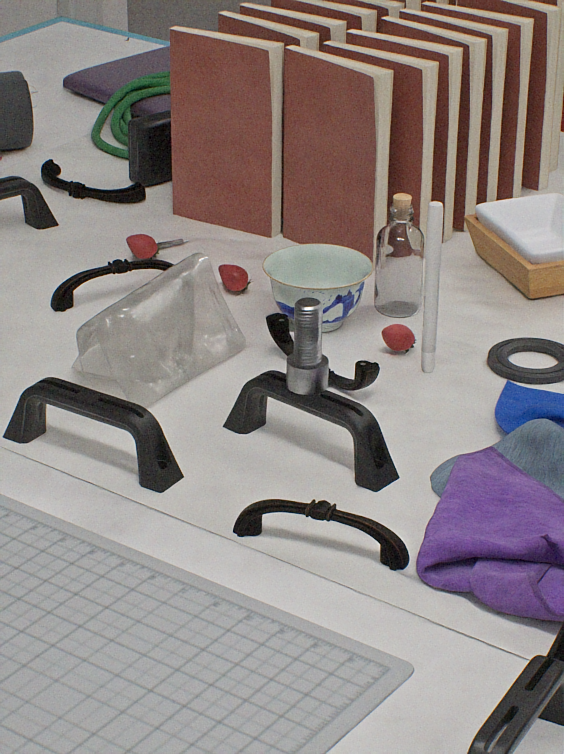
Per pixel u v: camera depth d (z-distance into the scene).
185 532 1.267
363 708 1.093
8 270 1.641
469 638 1.161
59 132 1.956
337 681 1.116
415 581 1.214
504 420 1.391
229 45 1.645
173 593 1.196
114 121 1.943
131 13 3.277
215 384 1.455
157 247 1.654
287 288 1.505
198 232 1.720
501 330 1.544
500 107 1.713
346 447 1.369
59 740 1.064
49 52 2.197
